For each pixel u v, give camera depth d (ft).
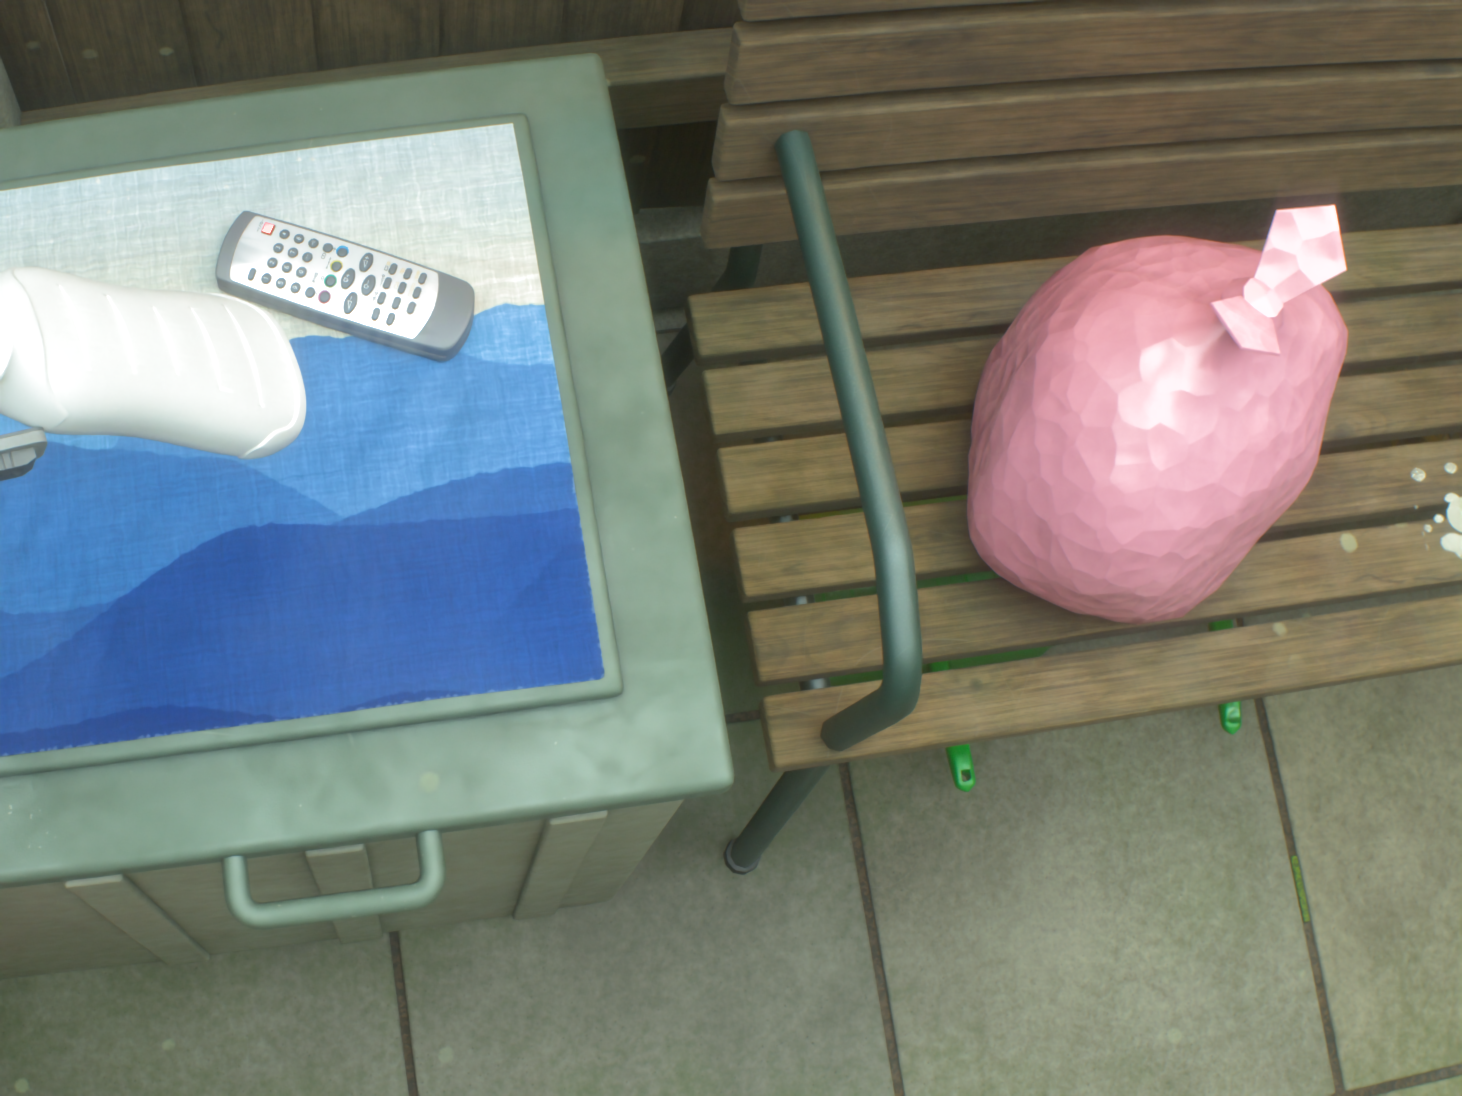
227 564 3.574
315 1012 5.262
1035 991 5.243
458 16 4.355
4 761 3.469
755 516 4.264
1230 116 3.854
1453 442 4.259
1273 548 4.183
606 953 5.300
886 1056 5.199
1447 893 5.294
